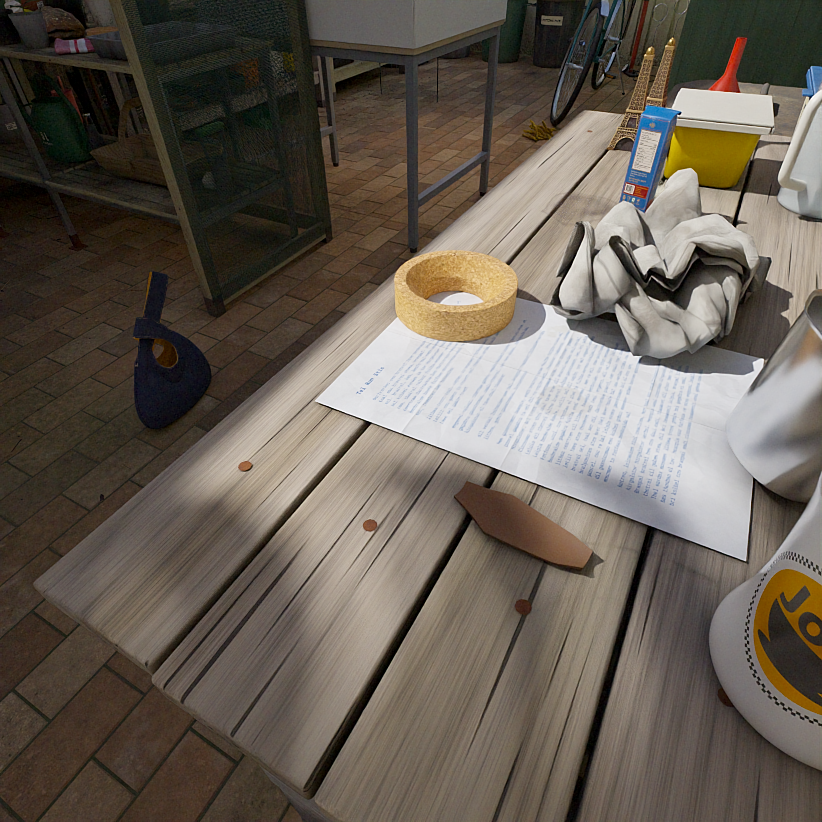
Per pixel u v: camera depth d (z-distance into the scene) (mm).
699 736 240
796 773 230
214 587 297
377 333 474
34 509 1329
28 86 2769
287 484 349
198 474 356
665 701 251
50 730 967
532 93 4299
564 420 386
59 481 1395
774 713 226
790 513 328
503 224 635
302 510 333
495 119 3773
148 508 336
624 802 223
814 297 303
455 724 245
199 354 1564
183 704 254
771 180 727
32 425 1550
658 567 302
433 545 314
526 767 232
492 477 364
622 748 237
